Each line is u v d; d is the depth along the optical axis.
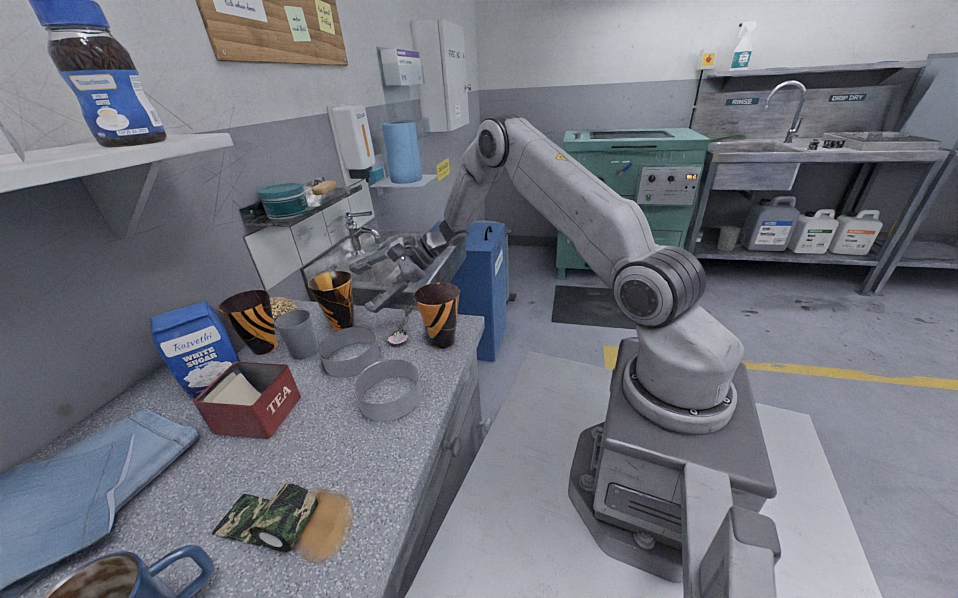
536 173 0.478
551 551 0.506
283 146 0.990
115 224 0.621
